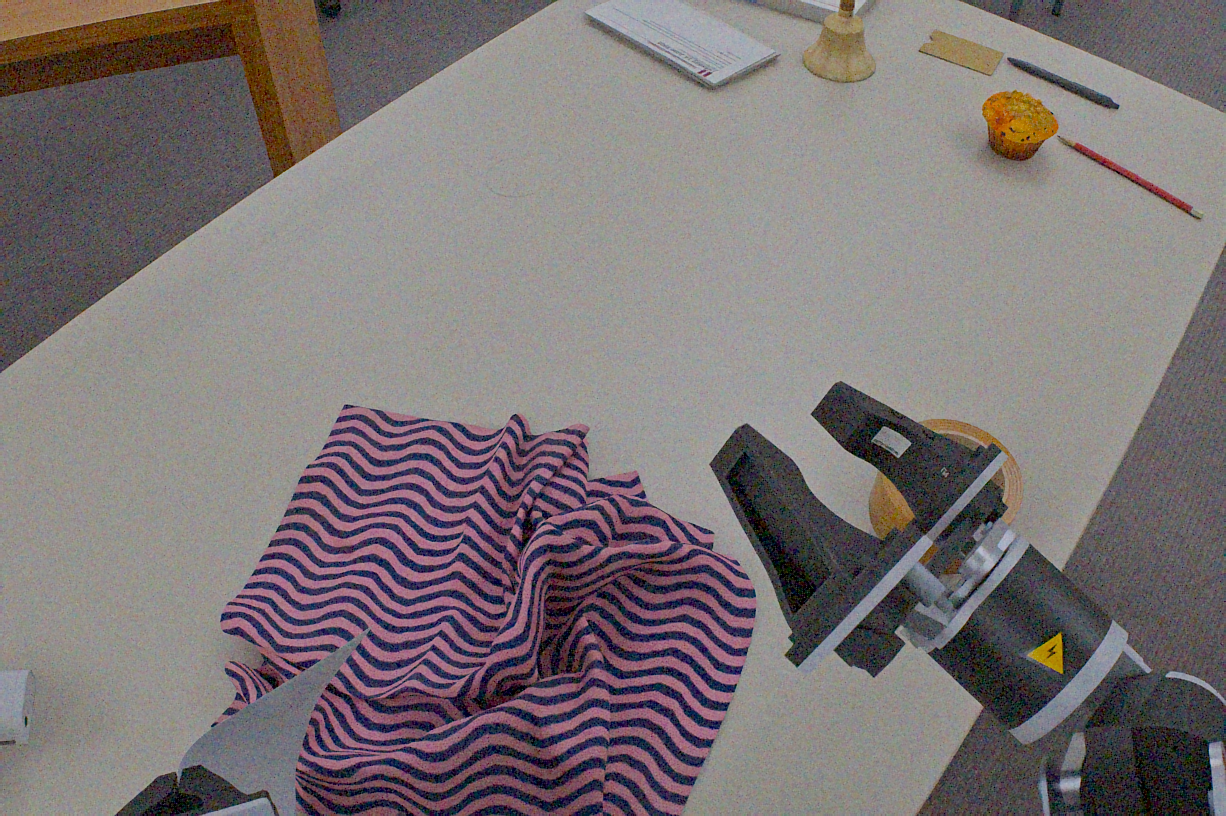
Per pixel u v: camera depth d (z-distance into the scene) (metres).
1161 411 1.728
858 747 0.626
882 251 0.919
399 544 0.722
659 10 1.178
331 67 2.477
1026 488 0.749
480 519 0.718
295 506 0.749
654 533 0.719
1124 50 2.517
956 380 0.819
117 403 0.820
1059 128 1.046
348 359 0.846
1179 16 2.655
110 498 0.758
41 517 0.746
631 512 0.710
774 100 1.074
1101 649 0.331
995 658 0.339
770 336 0.854
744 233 0.937
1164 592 1.494
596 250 0.925
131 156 2.271
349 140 1.043
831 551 0.311
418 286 0.900
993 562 0.356
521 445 0.768
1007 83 1.100
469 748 0.585
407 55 2.499
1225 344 1.830
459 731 0.590
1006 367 0.827
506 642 0.614
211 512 0.749
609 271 0.907
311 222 0.960
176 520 0.745
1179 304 0.873
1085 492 0.745
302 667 0.652
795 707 0.645
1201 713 0.327
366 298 0.892
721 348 0.846
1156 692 0.343
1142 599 1.489
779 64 1.121
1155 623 1.461
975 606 0.342
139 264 2.026
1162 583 1.505
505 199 0.974
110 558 0.723
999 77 1.108
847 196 0.970
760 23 1.179
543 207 0.965
